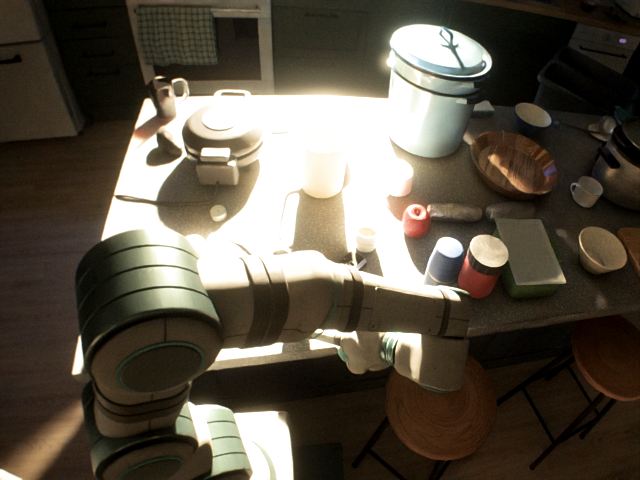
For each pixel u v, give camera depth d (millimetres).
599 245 1226
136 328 248
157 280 268
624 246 1286
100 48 1934
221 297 310
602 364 1349
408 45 1108
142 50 1940
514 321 1029
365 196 1155
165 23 1884
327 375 1584
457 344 615
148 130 1111
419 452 1058
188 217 974
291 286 356
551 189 1291
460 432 1109
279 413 784
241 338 343
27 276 1642
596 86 2109
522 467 1743
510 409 1890
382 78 2645
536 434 1847
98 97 2135
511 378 1984
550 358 2102
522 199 1304
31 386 1398
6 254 1666
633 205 1380
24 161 1993
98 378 255
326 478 1272
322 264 387
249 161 1066
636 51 2956
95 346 242
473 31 2544
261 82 2371
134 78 2137
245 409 1608
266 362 852
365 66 2539
